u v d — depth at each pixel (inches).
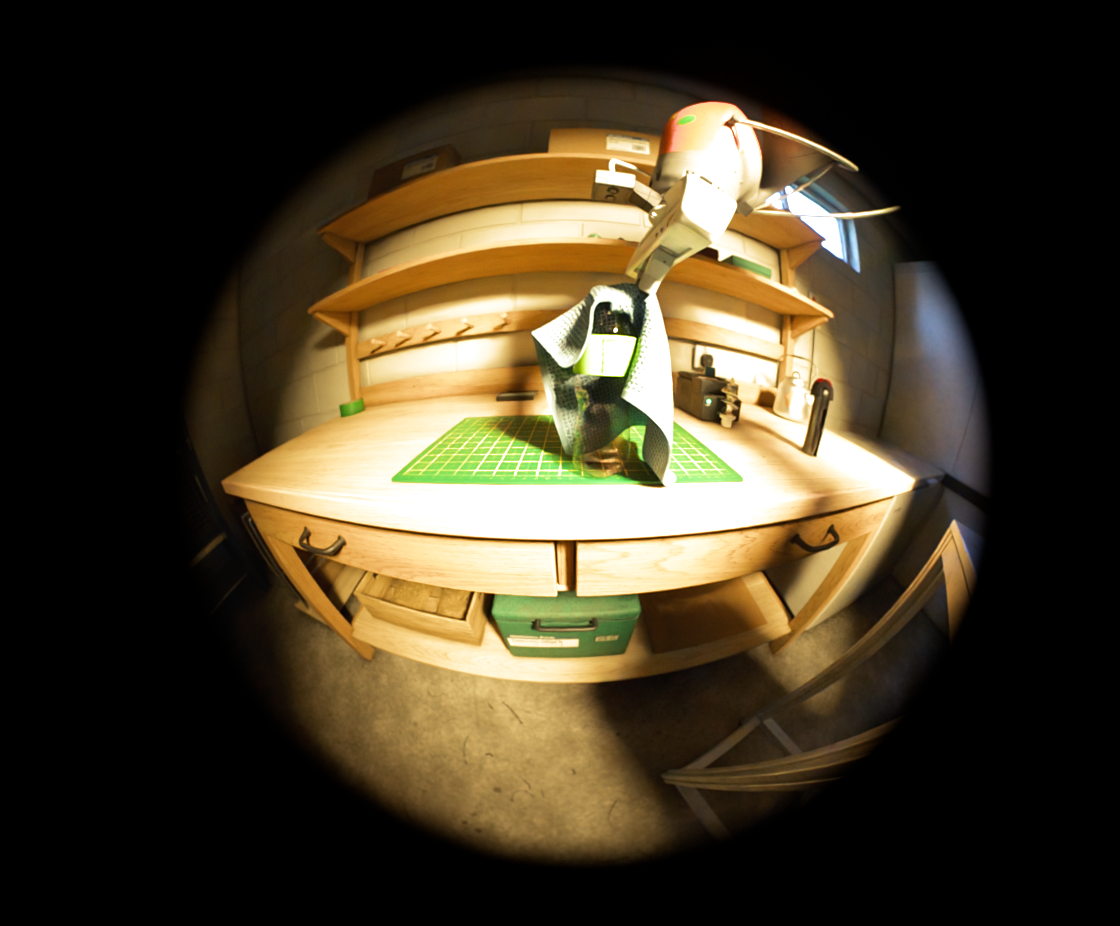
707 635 28.90
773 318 31.35
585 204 23.74
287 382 28.80
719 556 12.40
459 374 32.62
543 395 31.55
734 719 19.29
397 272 17.84
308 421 33.54
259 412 29.50
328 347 28.31
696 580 13.11
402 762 10.78
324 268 20.73
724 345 32.29
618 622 23.46
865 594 30.83
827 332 31.31
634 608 23.15
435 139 12.57
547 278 29.19
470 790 10.33
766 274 21.26
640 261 8.91
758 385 34.96
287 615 22.26
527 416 21.26
